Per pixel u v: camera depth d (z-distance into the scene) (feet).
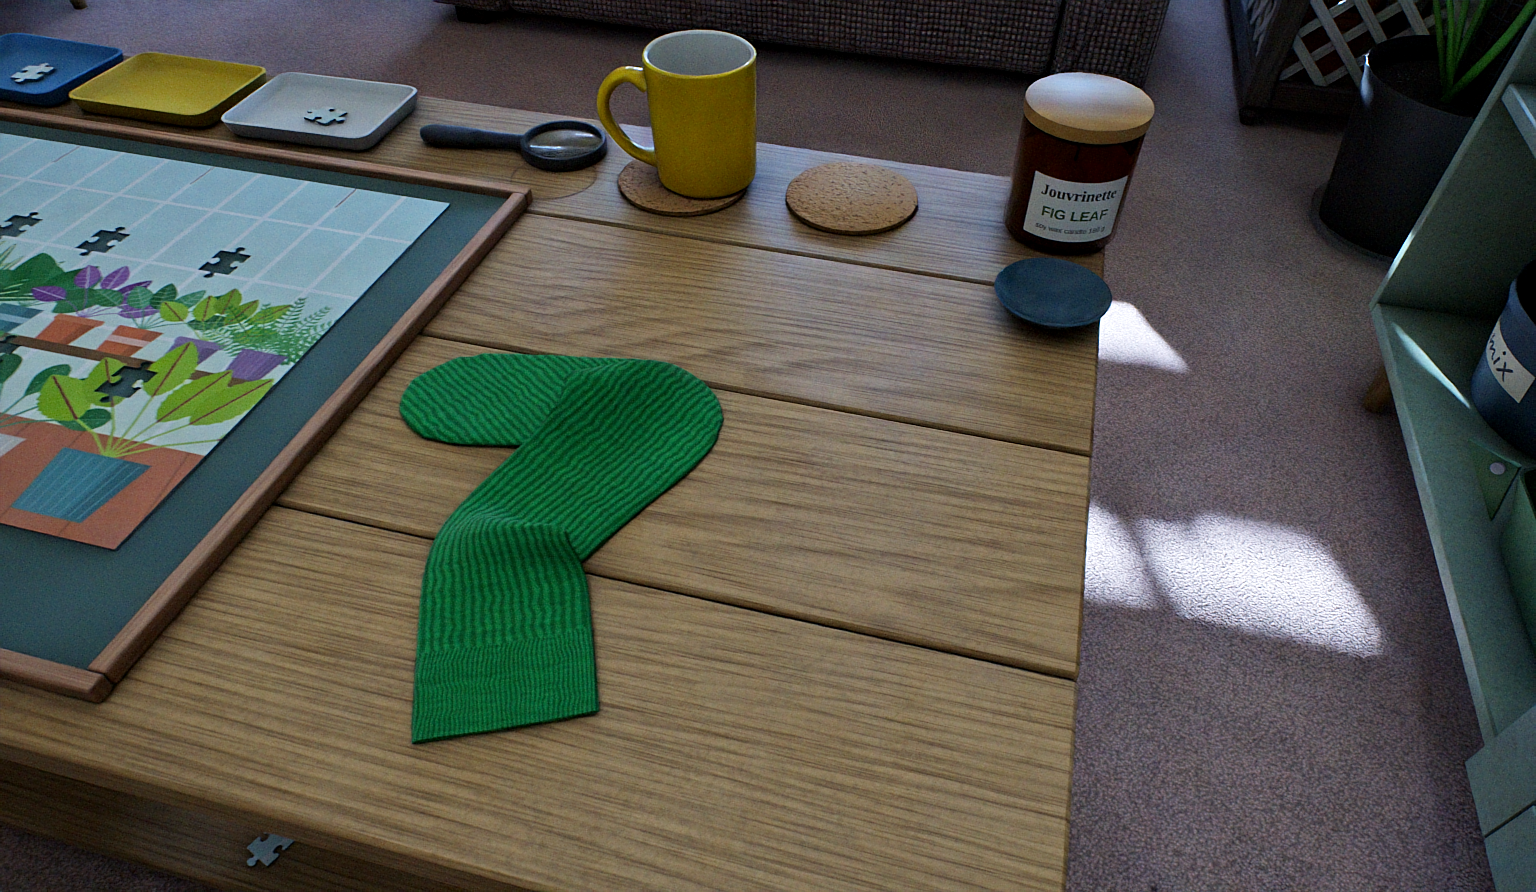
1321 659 3.147
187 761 1.306
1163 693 3.051
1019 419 1.802
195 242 2.126
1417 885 2.643
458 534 1.528
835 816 1.265
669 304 2.035
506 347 1.935
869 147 5.498
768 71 6.177
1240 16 6.297
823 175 2.380
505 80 6.031
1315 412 3.984
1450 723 2.990
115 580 1.491
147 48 6.283
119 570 1.505
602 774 1.301
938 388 1.860
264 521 1.603
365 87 2.645
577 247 2.179
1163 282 4.614
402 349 1.905
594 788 1.287
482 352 1.916
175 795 1.304
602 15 6.293
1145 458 3.782
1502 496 2.836
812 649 1.444
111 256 2.084
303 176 2.341
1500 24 4.088
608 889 1.196
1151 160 5.441
